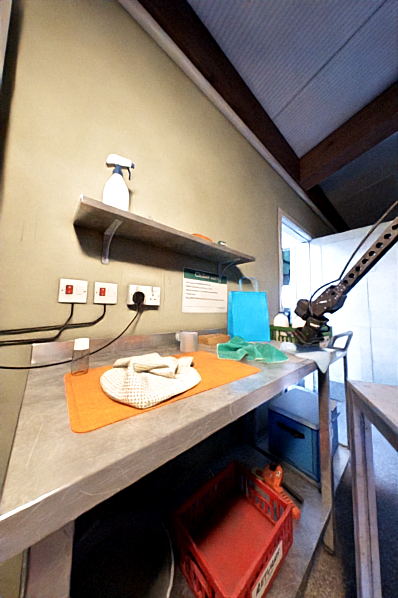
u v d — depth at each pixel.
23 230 0.595
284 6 1.111
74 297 0.667
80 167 0.711
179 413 0.312
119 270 0.788
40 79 0.644
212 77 1.161
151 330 0.871
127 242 0.817
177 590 0.546
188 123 1.097
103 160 0.768
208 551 0.629
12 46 0.601
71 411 0.307
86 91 0.739
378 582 0.468
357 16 1.188
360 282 2.053
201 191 1.139
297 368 0.568
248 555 0.621
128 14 0.878
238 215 1.385
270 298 1.641
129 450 0.229
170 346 0.852
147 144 0.909
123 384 0.351
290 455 1.080
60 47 0.689
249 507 0.772
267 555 0.557
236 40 1.211
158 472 0.857
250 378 0.477
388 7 1.171
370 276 1.997
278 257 1.788
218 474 0.791
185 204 1.049
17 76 0.605
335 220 3.114
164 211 0.953
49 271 0.633
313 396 1.321
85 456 0.219
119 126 0.821
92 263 0.721
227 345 0.776
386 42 1.319
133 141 0.861
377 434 1.554
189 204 1.069
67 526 0.201
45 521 0.171
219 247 0.923
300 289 2.616
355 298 2.076
